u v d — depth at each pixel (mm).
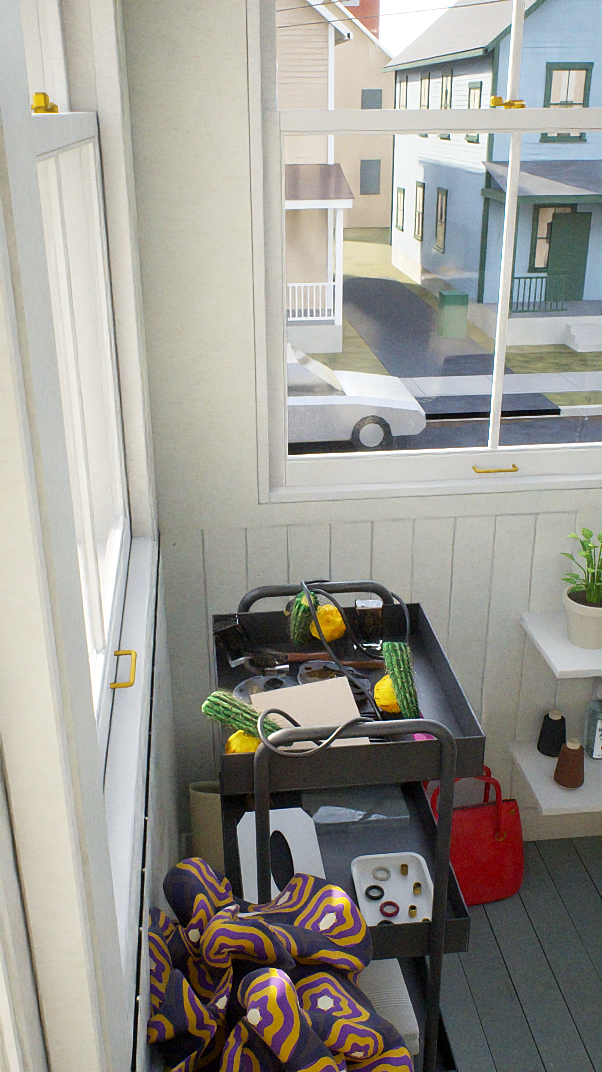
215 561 1918
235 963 1060
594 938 2003
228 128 1617
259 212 1678
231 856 1600
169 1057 988
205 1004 1054
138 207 1650
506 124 1699
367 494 1905
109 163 1460
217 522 1890
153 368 1760
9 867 578
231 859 1594
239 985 999
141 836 1071
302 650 1597
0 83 453
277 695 1355
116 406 1571
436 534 1946
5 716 552
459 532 1950
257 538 1908
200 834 1935
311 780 1270
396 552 1952
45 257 569
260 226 1687
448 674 1442
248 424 1820
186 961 1085
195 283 1709
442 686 1483
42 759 565
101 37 1393
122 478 1620
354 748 1257
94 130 1389
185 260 1692
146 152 1618
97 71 1410
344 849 1613
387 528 1929
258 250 1702
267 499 1887
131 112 1592
